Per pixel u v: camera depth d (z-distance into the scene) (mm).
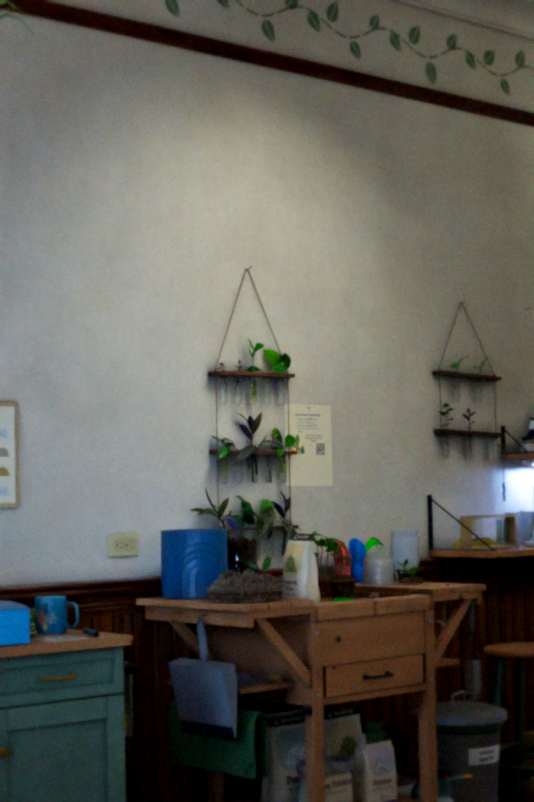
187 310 5017
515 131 6195
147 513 4865
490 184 6072
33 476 4591
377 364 5592
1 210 4565
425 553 5709
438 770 5008
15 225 4595
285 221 5327
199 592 4665
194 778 4920
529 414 6157
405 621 4820
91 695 4126
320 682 4561
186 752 4671
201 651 4508
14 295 4580
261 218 5254
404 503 5648
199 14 5117
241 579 4504
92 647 4108
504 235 6112
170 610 4651
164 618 4672
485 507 5948
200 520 5007
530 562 6073
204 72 5118
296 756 4806
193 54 5091
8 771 3951
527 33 6260
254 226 5230
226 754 4525
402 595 4987
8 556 4518
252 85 5258
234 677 4429
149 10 4977
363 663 4683
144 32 4942
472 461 5911
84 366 4735
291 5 5401
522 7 6169
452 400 5853
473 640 5841
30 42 4663
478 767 5249
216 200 5124
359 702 5423
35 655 4016
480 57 6074
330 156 5489
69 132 4743
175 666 4557
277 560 5220
